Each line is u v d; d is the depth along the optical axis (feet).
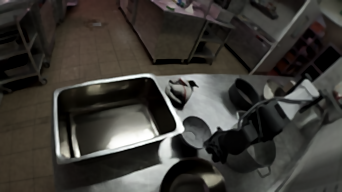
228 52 10.482
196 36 6.025
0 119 4.039
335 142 1.276
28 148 3.846
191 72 7.444
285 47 6.540
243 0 8.373
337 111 2.054
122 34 8.411
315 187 0.844
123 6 9.823
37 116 4.497
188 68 7.591
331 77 4.671
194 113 1.998
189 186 1.429
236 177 1.585
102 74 6.131
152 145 1.544
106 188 1.294
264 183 1.593
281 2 6.120
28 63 4.435
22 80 5.181
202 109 2.072
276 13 6.843
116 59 6.858
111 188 1.304
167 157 1.585
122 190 1.315
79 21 8.853
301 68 12.382
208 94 2.286
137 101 1.910
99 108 1.745
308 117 2.208
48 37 5.136
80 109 1.661
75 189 1.221
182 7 5.390
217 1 10.151
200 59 8.484
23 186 3.214
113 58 6.865
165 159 1.569
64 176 1.259
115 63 6.676
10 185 3.091
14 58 4.534
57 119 1.169
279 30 7.170
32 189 3.258
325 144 1.533
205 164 1.364
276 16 6.770
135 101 1.902
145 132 1.696
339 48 7.212
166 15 4.732
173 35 5.694
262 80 3.216
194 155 1.656
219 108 2.167
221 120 2.039
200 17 5.098
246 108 2.194
